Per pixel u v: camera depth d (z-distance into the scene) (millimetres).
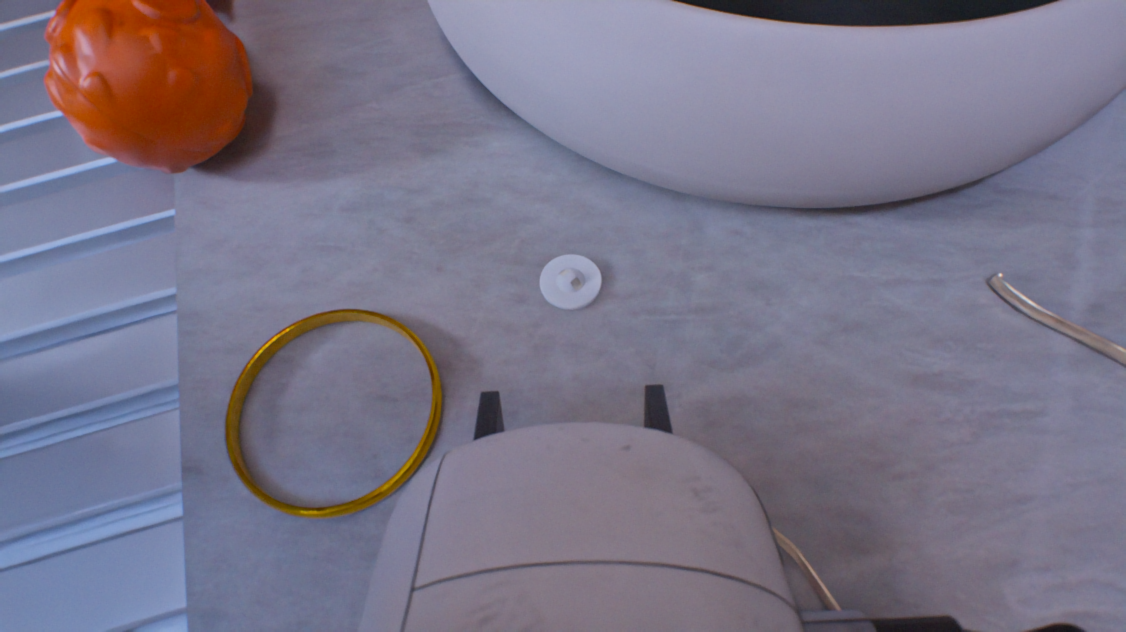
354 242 226
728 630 88
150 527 185
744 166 182
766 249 217
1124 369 192
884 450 185
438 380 195
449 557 100
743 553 103
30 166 252
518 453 115
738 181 189
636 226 224
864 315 205
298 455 192
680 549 98
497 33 191
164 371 208
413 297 215
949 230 218
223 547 180
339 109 256
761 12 258
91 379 207
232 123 225
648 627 86
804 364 198
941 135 169
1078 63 163
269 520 183
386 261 222
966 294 206
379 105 256
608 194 231
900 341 200
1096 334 198
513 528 101
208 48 210
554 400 196
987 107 164
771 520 177
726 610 91
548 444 116
